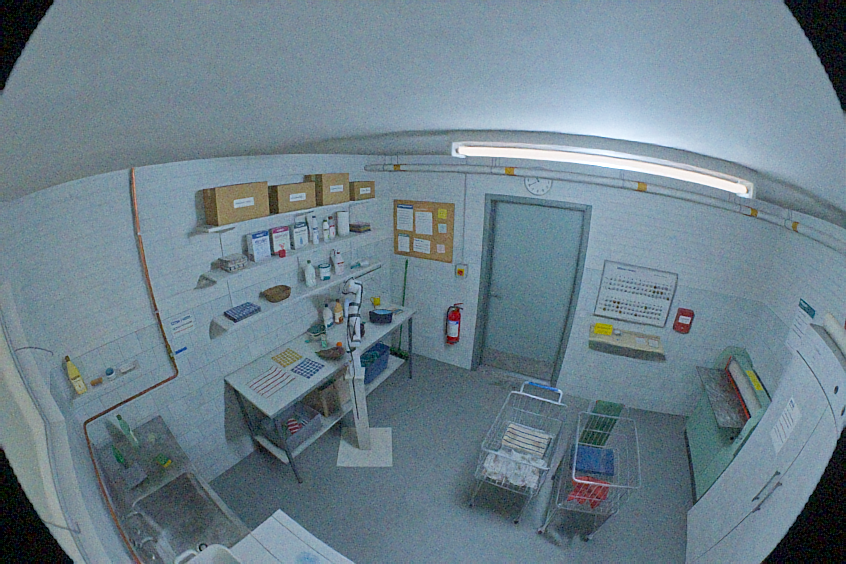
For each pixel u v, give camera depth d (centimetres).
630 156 88.2
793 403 61.0
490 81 45.9
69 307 91.7
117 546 35.4
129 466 97.0
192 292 171.3
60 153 35.8
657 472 181.3
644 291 239.2
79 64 11.8
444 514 182.4
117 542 38.2
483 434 264.4
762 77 12.6
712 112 31.0
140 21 12.3
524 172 233.5
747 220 168.9
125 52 15.8
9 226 44.7
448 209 323.5
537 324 327.5
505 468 173.5
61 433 57.1
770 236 155.0
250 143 122.7
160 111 41.2
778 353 126.9
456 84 49.5
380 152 268.2
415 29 27.1
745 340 187.0
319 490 197.4
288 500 182.7
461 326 356.6
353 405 225.1
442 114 80.6
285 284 245.9
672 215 213.1
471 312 345.1
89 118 27.5
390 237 372.5
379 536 162.4
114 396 116.6
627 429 242.8
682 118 41.0
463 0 20.2
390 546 154.7
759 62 10.7
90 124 30.4
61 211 81.8
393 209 356.6
